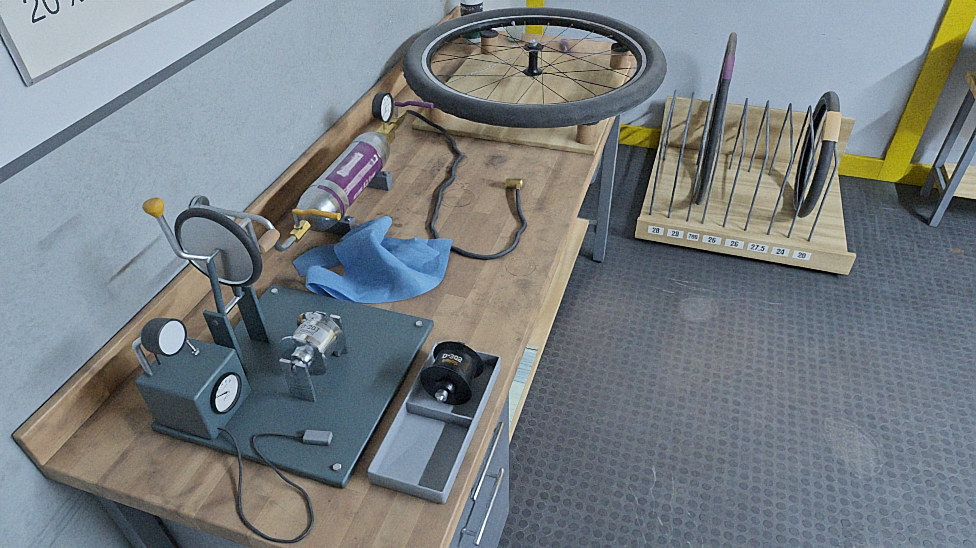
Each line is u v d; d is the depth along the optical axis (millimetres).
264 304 1207
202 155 1202
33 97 876
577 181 1521
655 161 3107
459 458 943
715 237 2582
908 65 2724
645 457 1956
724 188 2925
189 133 1160
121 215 1052
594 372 2207
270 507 918
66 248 968
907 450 1955
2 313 892
